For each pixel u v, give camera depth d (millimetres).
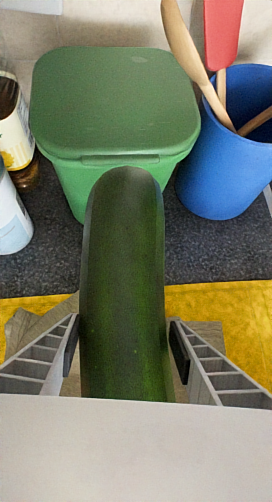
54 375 92
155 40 368
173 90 290
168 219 435
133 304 129
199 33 366
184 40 212
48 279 386
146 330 126
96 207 150
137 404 54
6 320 358
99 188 154
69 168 286
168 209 442
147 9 339
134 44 370
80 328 135
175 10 204
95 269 139
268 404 88
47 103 273
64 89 281
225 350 357
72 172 292
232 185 357
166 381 120
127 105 278
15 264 392
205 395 91
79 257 401
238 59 399
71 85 284
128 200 147
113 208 146
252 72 351
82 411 51
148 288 135
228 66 329
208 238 425
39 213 425
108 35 358
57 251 403
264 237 432
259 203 456
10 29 347
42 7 300
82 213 380
